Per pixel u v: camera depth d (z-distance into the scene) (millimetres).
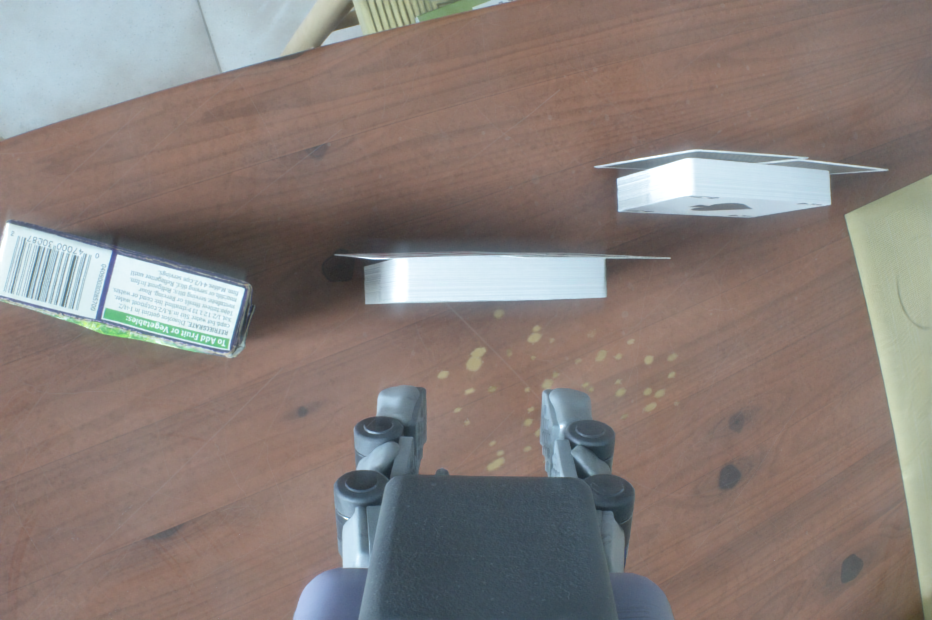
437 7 679
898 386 470
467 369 372
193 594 328
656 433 408
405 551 101
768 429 435
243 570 335
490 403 376
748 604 431
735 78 427
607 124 398
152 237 323
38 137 307
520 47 381
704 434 419
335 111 350
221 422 333
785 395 439
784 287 439
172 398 326
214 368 332
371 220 356
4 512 301
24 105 961
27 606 303
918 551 481
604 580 97
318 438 347
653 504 408
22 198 304
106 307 252
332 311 350
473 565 99
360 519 165
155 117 323
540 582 96
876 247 462
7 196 302
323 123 348
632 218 403
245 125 336
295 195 344
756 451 432
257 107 338
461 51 371
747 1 432
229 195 334
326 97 349
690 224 415
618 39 401
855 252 458
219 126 332
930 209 482
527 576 97
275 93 341
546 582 96
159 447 324
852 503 460
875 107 468
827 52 454
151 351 323
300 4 1087
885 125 471
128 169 319
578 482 117
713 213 410
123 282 253
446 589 94
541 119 385
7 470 302
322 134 348
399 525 107
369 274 342
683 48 415
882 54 472
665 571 411
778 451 437
